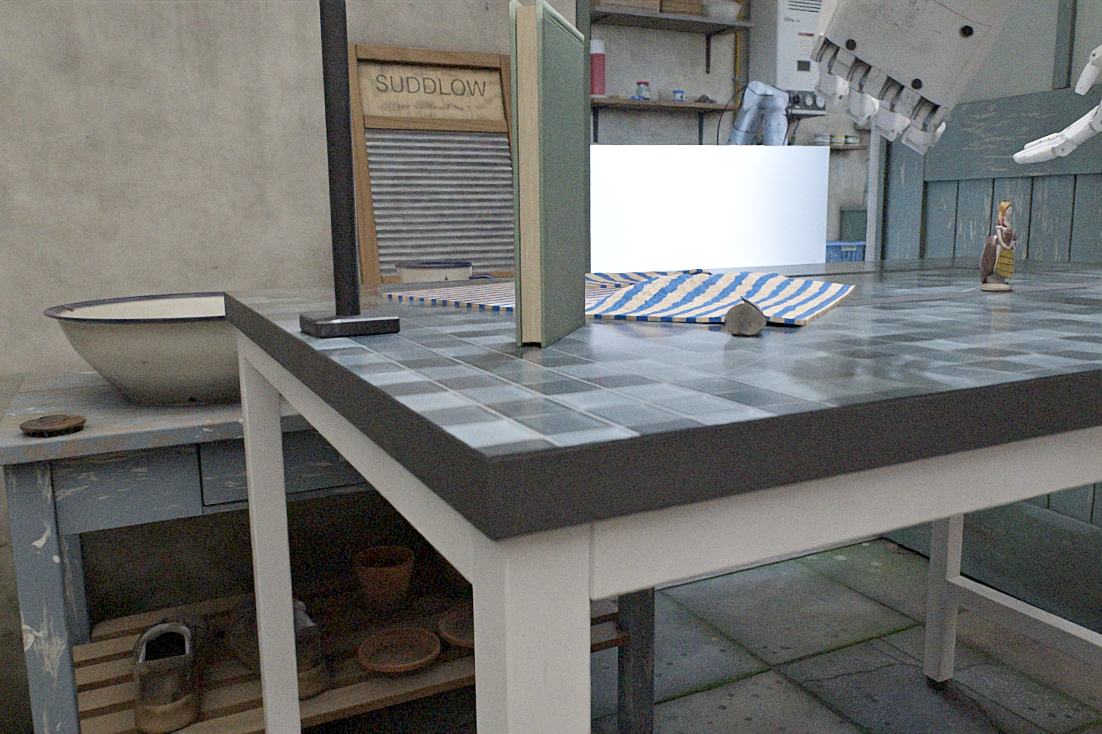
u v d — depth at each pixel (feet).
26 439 3.292
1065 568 6.059
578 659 1.159
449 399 1.337
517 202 1.794
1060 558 6.089
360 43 5.252
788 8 15.116
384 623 4.934
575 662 1.157
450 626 4.773
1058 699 5.189
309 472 3.808
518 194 1.795
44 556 3.390
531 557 1.104
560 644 1.143
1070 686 5.329
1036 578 6.279
